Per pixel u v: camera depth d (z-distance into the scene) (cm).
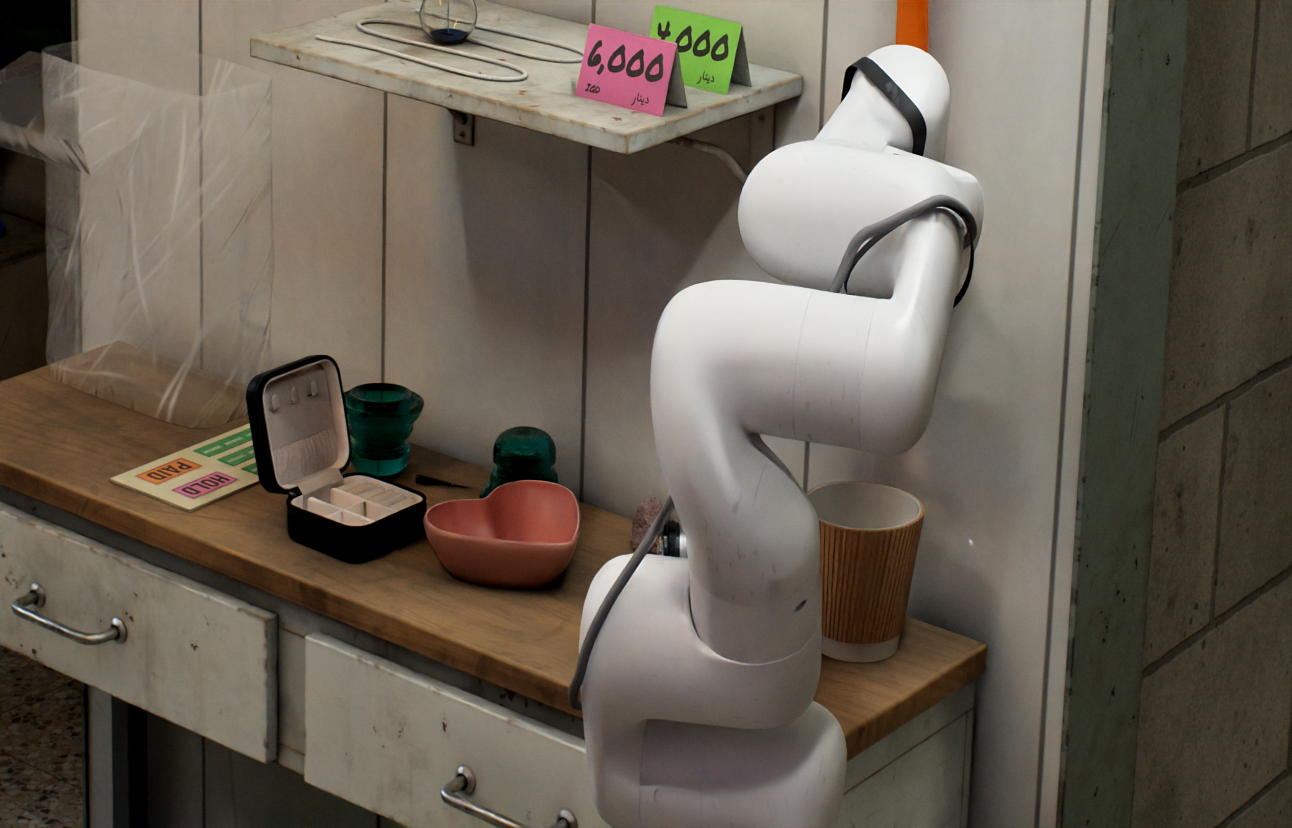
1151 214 254.1
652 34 261.5
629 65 251.9
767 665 196.1
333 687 266.3
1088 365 250.1
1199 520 291.7
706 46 258.2
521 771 254.0
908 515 258.3
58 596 287.3
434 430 297.5
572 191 281.6
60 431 297.3
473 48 267.9
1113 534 258.1
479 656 255.5
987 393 257.1
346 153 298.6
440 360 295.4
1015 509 257.3
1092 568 256.0
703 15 258.7
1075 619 255.1
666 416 189.7
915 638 260.2
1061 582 255.7
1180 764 297.3
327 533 271.4
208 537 274.9
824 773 204.1
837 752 205.5
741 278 271.2
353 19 276.0
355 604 263.7
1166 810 296.5
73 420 300.1
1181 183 277.0
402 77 258.6
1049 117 248.9
